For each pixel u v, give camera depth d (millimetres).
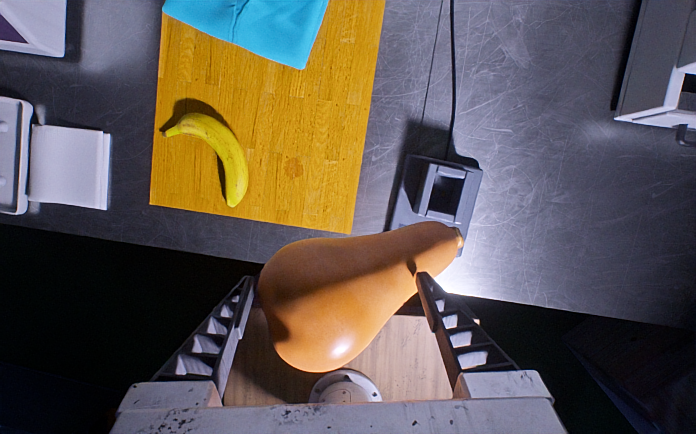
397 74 453
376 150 467
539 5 435
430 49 447
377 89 457
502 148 458
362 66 453
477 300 1382
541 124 452
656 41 387
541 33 439
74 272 1453
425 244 175
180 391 106
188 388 107
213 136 444
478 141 459
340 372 538
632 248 466
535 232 470
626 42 435
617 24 433
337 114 463
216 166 479
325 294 143
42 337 1498
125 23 462
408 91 455
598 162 455
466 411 86
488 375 110
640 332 1157
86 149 479
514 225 470
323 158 471
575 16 434
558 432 82
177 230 495
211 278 1426
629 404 1151
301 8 438
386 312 160
